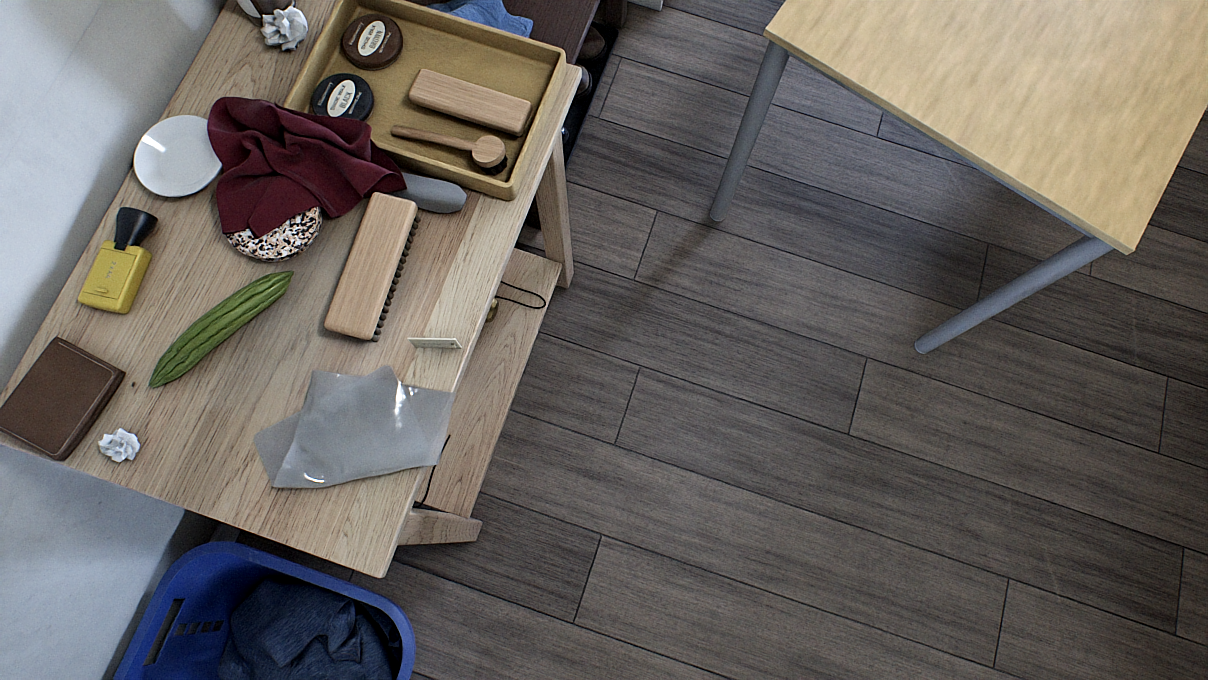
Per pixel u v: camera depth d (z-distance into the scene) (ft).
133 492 4.004
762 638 5.209
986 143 3.667
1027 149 3.668
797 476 5.522
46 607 3.637
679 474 5.492
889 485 5.531
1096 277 6.053
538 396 5.605
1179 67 3.836
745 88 6.392
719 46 6.496
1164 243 6.162
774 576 5.324
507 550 5.299
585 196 6.059
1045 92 3.762
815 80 6.443
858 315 5.880
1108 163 3.666
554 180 4.060
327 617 4.859
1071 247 3.884
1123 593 5.390
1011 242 6.106
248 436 2.887
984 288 5.986
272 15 3.275
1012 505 5.528
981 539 5.452
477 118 3.158
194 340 2.855
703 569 5.384
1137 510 5.556
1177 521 5.546
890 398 5.710
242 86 3.296
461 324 3.043
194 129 3.177
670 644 5.174
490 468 5.448
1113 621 5.334
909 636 5.251
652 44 6.473
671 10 6.577
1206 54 3.864
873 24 3.829
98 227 3.093
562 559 5.298
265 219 2.978
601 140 6.202
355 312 2.892
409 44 3.365
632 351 5.728
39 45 2.669
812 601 5.289
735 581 5.305
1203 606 5.389
